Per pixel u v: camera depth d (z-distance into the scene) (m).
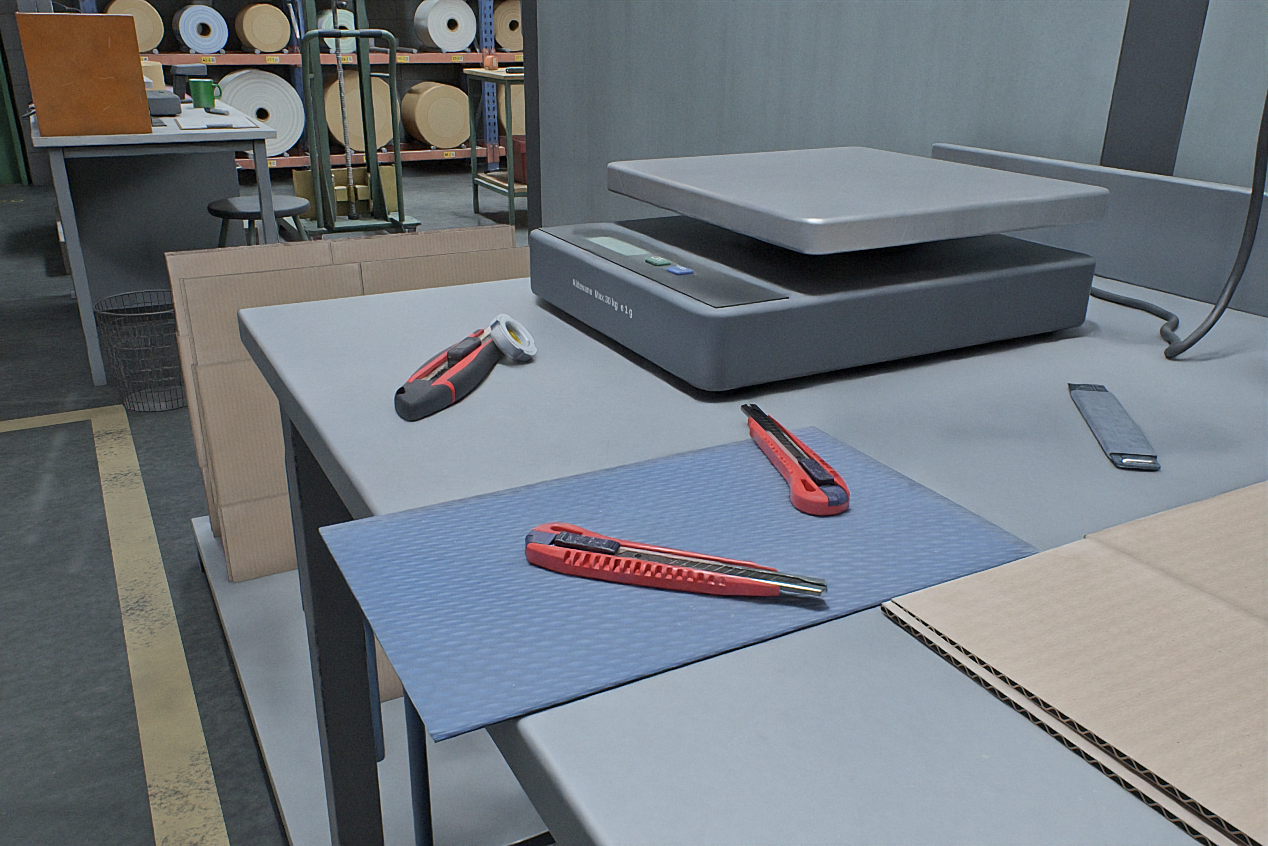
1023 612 0.434
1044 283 0.786
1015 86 1.115
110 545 2.282
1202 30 0.931
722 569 0.457
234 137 3.148
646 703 0.387
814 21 1.383
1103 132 1.032
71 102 2.948
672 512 0.529
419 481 0.566
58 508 2.446
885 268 0.769
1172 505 0.548
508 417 0.656
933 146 1.180
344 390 0.699
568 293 0.835
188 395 2.026
